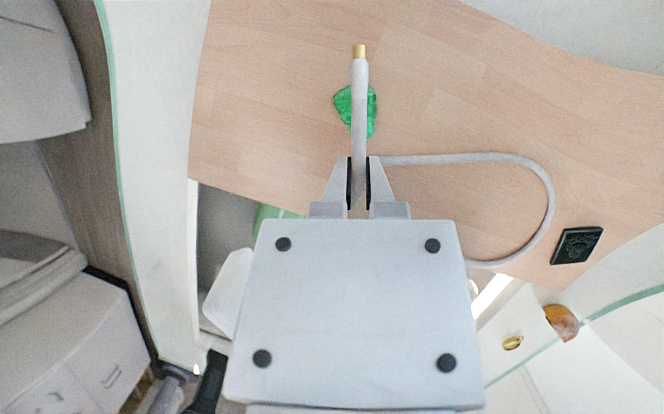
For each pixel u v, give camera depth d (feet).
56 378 4.526
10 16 2.758
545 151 0.680
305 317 0.286
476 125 0.676
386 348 0.258
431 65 0.613
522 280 0.948
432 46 0.587
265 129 0.744
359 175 0.515
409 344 0.258
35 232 5.768
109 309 5.528
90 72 3.555
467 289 0.292
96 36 3.280
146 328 7.603
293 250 0.344
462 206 0.808
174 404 9.840
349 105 0.672
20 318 4.897
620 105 0.594
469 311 0.273
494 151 0.706
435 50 0.591
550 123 0.637
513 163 0.698
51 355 4.555
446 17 0.545
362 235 0.352
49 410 4.719
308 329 0.277
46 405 4.609
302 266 0.329
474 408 0.210
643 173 0.680
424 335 0.262
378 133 0.722
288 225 0.371
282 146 0.766
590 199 0.738
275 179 0.822
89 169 4.553
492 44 0.560
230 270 0.864
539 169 0.687
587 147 0.655
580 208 0.759
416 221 0.361
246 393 0.233
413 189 0.796
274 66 0.652
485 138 0.691
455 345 0.251
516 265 0.910
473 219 0.827
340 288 0.307
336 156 0.767
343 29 0.591
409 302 0.289
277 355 0.259
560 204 0.761
